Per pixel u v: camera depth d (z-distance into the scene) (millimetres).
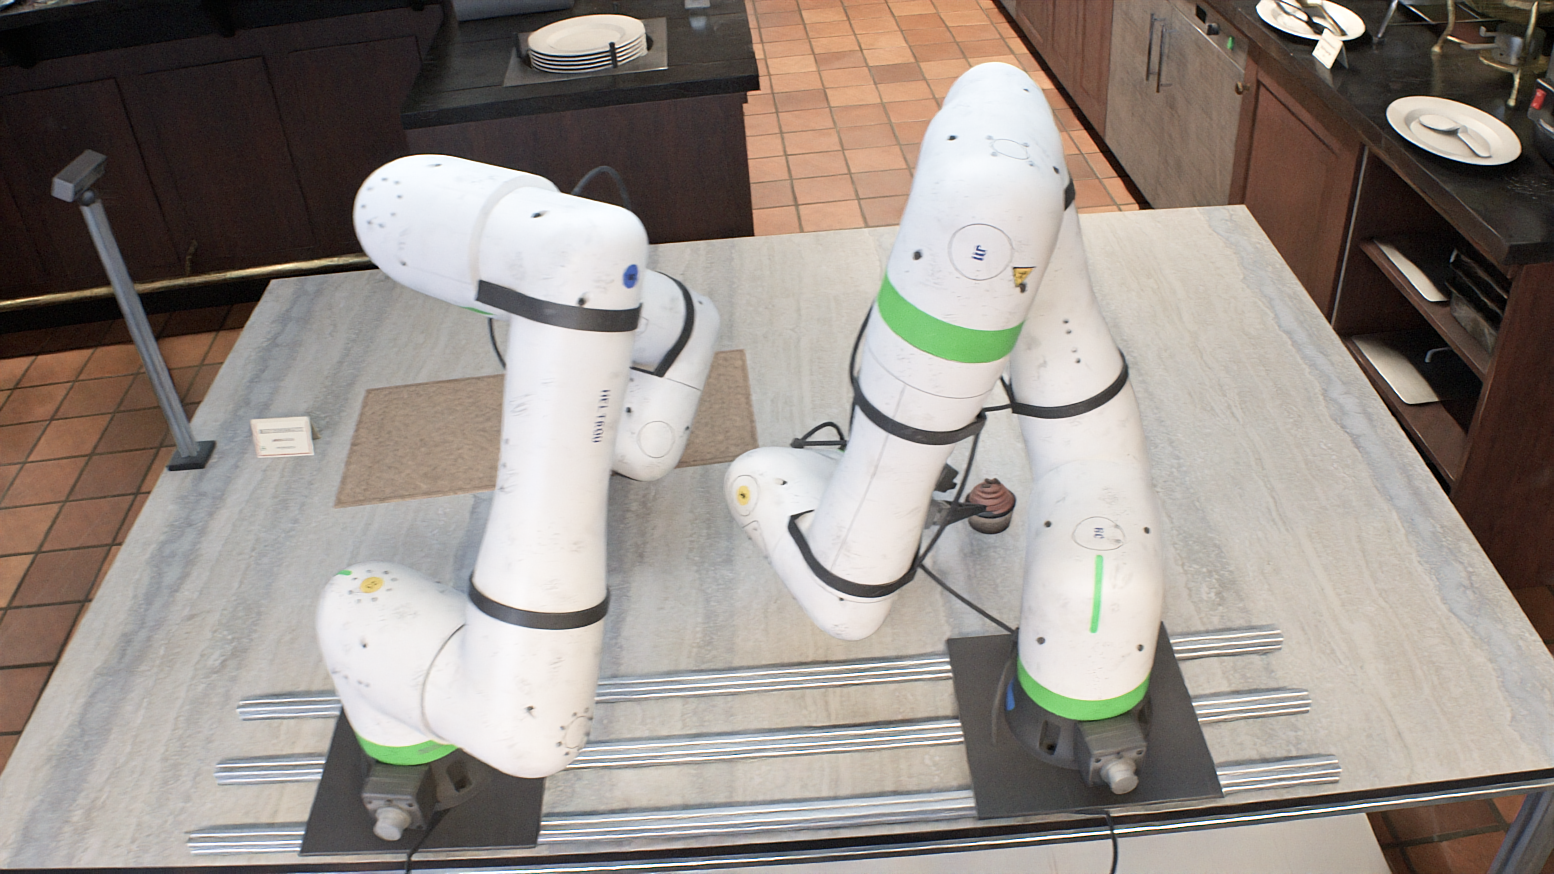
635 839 1287
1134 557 1174
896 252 1030
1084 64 4324
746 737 1359
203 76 3446
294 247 3793
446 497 1762
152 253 3759
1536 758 1268
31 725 1460
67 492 3208
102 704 1482
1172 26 3423
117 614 1611
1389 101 2406
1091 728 1238
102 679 1516
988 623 1496
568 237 998
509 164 2785
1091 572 1159
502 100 2698
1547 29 2699
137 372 3670
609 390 1047
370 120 3575
